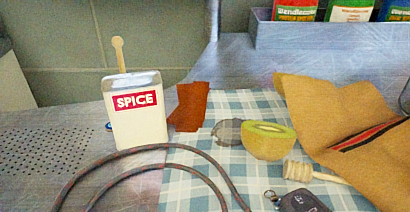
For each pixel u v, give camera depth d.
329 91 0.364
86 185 0.275
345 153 0.280
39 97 0.732
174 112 0.369
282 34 0.523
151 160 0.303
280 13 0.524
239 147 0.321
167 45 0.661
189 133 0.339
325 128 0.334
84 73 0.695
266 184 0.279
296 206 0.241
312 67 0.485
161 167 0.292
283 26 0.514
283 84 0.347
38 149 0.314
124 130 0.299
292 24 0.512
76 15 0.610
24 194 0.266
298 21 0.528
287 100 0.340
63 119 0.358
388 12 0.537
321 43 0.537
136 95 0.278
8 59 0.631
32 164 0.296
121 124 0.293
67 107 0.379
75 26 0.624
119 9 0.606
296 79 0.353
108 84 0.282
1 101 0.607
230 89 0.422
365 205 0.261
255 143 0.279
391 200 0.240
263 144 0.274
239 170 0.293
